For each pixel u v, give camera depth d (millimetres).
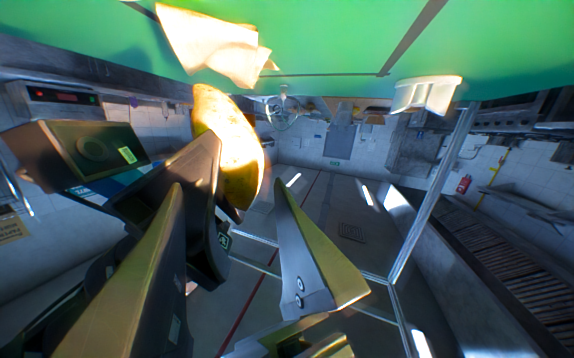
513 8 138
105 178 113
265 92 698
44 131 83
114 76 1128
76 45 307
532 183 1578
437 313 1395
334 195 3837
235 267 1714
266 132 5073
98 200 1604
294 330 85
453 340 1196
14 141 82
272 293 1479
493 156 2084
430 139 3295
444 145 3172
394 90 475
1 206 993
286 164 6428
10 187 1068
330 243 77
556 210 1345
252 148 118
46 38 276
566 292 1065
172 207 70
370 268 1845
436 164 2988
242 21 210
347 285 64
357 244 2230
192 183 103
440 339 1202
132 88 1233
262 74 442
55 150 87
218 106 110
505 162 1907
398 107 389
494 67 257
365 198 3816
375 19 183
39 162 88
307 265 74
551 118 978
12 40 712
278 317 1291
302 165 6180
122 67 1159
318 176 5234
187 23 185
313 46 263
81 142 98
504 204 1827
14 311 1086
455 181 2703
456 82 313
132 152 136
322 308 66
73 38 276
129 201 95
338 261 71
